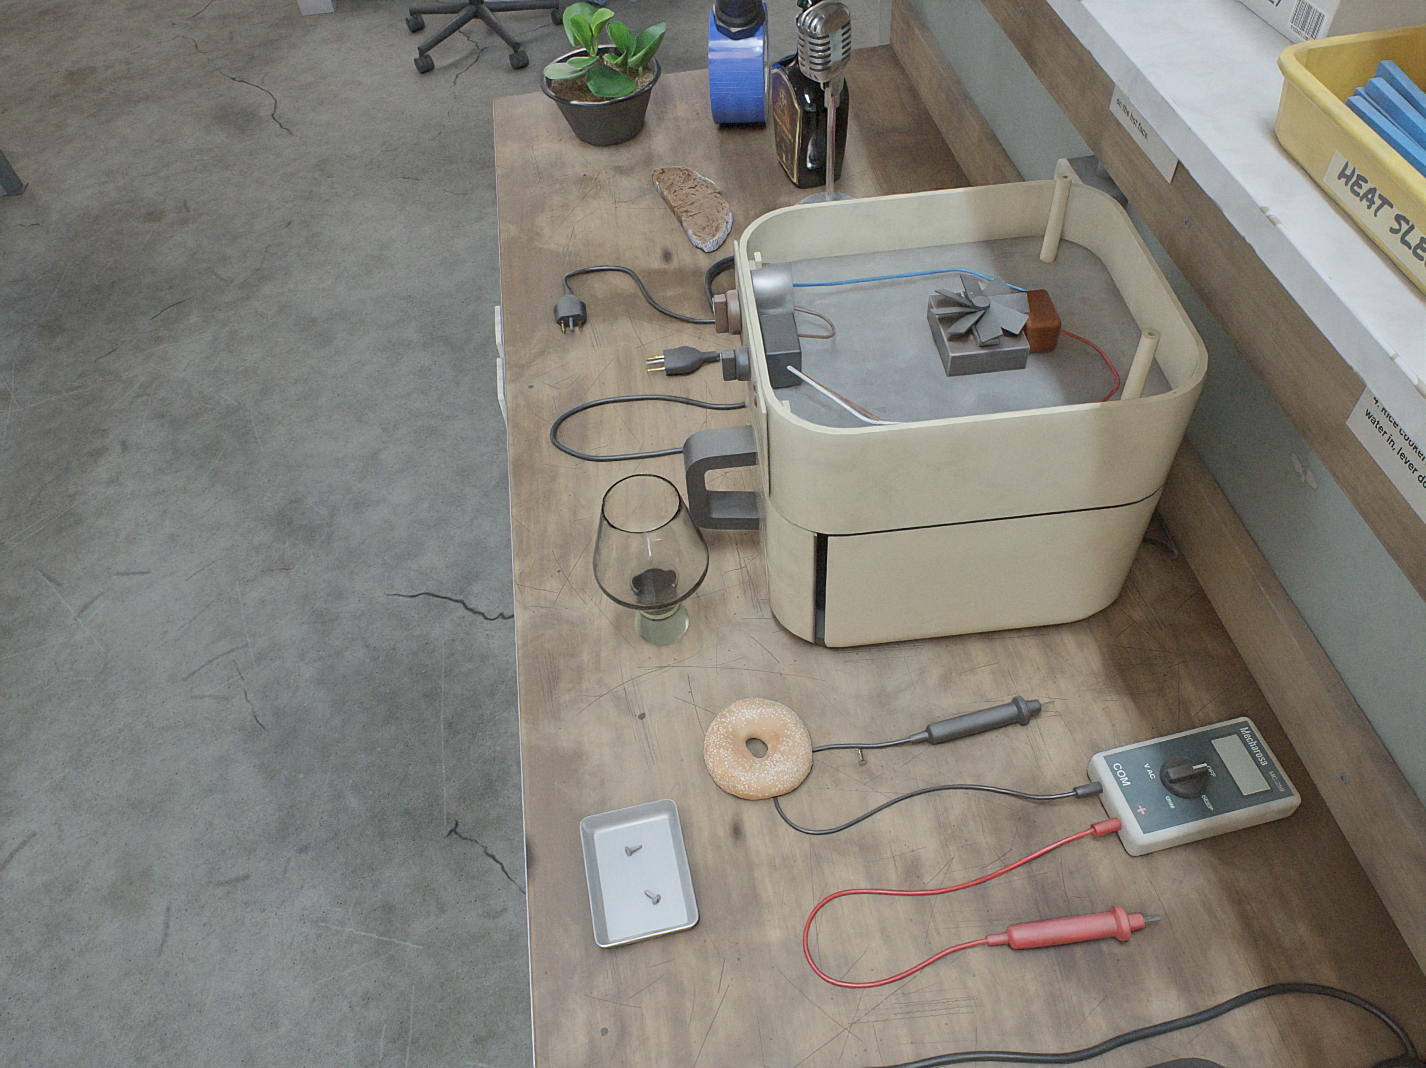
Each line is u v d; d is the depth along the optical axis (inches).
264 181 122.21
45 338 105.66
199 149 127.80
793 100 49.68
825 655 35.43
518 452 42.48
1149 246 37.43
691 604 37.12
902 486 28.72
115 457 93.94
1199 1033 27.35
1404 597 27.33
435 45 135.97
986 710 32.98
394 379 98.44
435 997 62.49
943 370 31.30
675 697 34.74
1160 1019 27.62
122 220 118.71
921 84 57.74
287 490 90.04
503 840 68.56
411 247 111.95
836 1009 28.26
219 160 125.86
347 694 76.47
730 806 32.16
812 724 33.80
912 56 58.52
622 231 51.88
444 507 87.68
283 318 105.41
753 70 53.38
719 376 44.67
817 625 35.29
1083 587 33.21
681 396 44.02
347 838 69.30
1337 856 30.07
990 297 31.03
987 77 49.97
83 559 86.39
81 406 98.67
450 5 139.79
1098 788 31.00
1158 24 19.93
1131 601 36.09
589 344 46.53
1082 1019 27.73
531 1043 60.54
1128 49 19.39
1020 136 47.22
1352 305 14.50
